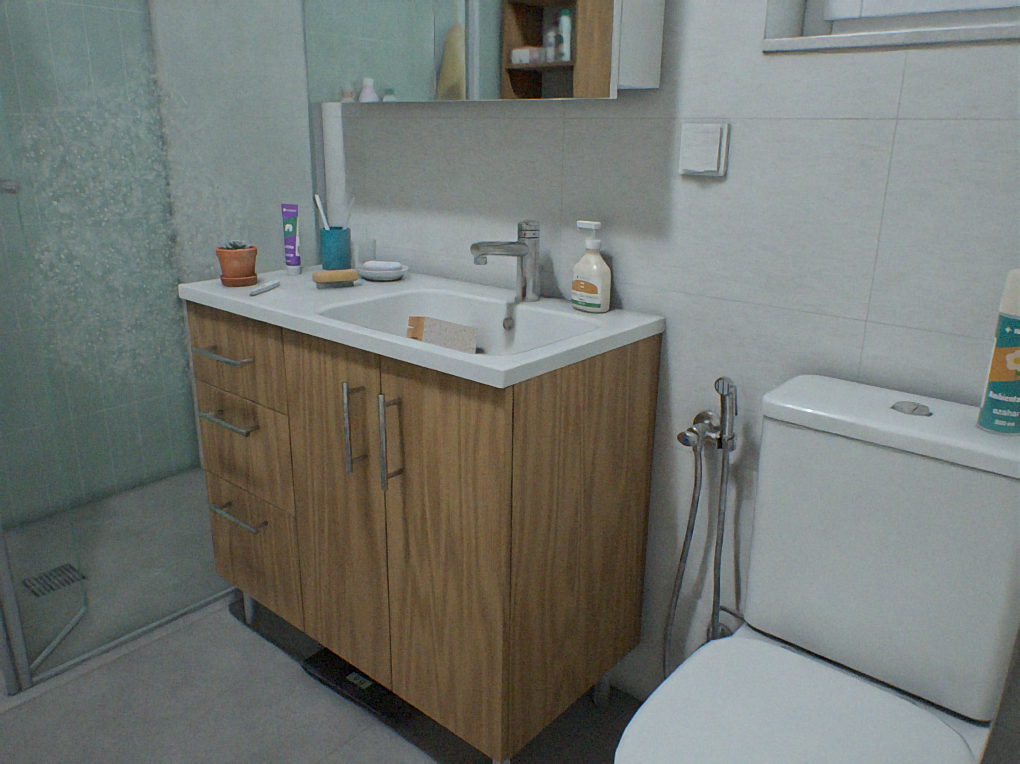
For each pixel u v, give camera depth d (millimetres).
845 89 1177
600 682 1669
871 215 1192
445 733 1606
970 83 1074
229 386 1667
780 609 1229
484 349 1607
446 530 1303
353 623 1552
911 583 1087
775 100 1247
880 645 1137
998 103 1058
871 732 1006
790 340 1316
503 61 1387
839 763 956
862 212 1199
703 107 1326
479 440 1205
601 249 1520
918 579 1080
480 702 1344
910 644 1108
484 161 1662
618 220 1481
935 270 1152
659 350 1476
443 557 1324
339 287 1686
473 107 1650
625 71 1281
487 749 1360
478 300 1610
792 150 1247
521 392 1175
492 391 1164
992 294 1111
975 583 1033
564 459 1302
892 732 1007
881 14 1240
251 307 1521
